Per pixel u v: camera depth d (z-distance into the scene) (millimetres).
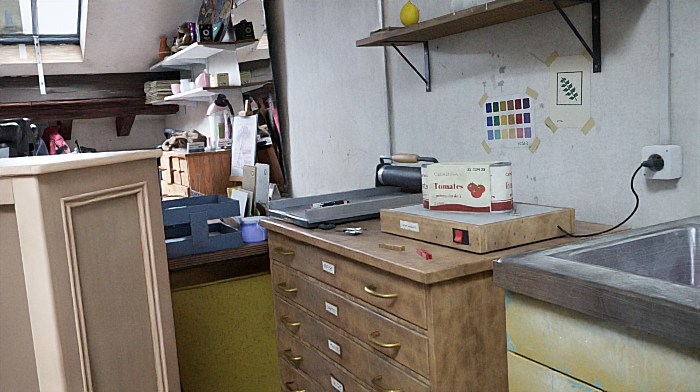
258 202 2376
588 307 853
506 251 1324
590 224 1547
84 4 4189
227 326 2207
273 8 3249
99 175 1298
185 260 1984
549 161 1684
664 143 1367
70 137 5394
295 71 3096
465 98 1964
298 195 3247
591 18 1510
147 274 1456
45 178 1153
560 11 1437
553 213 1398
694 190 1330
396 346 1344
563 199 1656
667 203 1390
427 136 2169
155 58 4885
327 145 2875
